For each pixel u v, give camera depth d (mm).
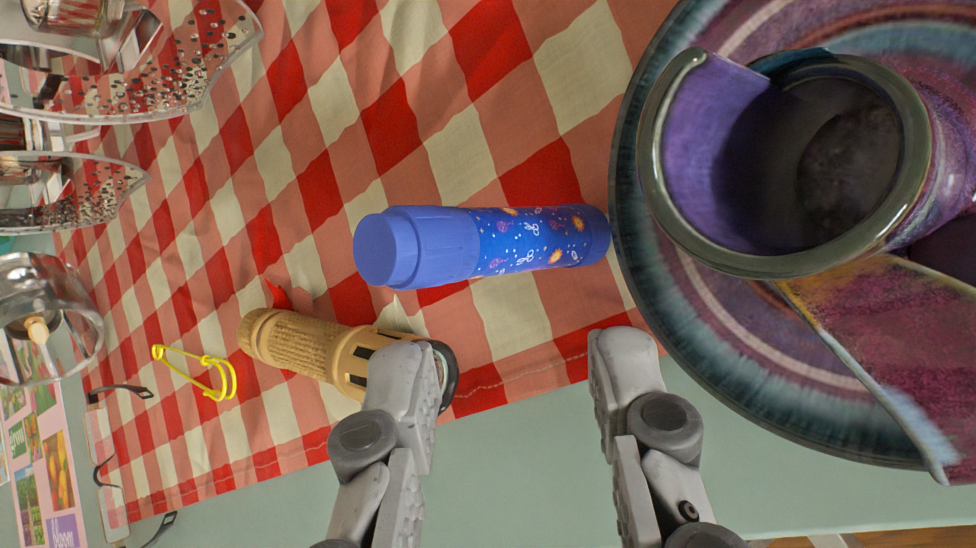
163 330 458
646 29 187
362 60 277
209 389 403
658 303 174
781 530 173
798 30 151
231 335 386
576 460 218
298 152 320
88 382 588
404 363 128
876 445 142
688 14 162
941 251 131
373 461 110
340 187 298
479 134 235
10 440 833
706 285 171
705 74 96
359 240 147
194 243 410
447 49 243
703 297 171
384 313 274
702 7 160
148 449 496
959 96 132
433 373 136
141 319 485
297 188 323
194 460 438
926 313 109
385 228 140
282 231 336
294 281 332
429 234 143
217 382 404
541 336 223
